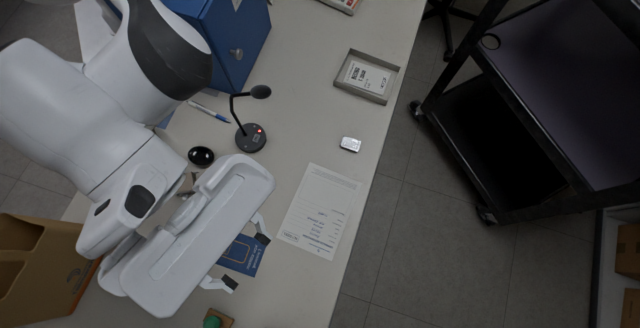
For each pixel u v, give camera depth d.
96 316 0.708
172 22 0.332
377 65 0.923
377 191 1.583
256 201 0.397
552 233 1.551
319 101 0.885
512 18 1.093
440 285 1.462
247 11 0.762
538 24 1.089
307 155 0.837
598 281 1.454
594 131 0.975
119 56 0.323
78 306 0.712
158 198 0.299
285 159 0.831
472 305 1.441
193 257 0.352
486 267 1.492
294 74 0.908
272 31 0.949
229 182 0.380
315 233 0.777
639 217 1.380
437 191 1.593
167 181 0.315
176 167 0.328
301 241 0.770
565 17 1.102
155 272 0.332
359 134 0.859
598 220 1.560
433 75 1.793
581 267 1.508
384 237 1.518
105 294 0.721
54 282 0.626
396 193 1.583
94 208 0.298
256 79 0.899
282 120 0.864
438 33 1.881
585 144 0.961
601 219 1.545
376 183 1.595
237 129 0.852
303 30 0.954
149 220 0.773
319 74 0.910
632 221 1.439
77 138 0.274
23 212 1.494
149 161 0.307
